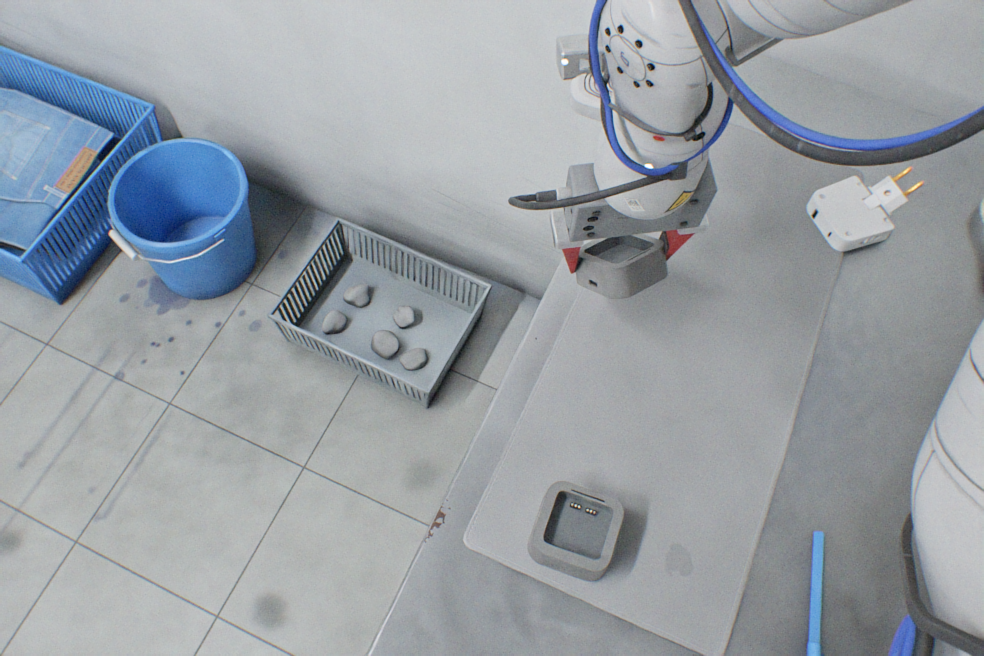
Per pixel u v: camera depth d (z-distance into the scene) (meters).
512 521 0.695
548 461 0.721
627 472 0.719
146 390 1.654
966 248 0.850
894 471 0.732
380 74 1.407
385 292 1.777
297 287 1.779
